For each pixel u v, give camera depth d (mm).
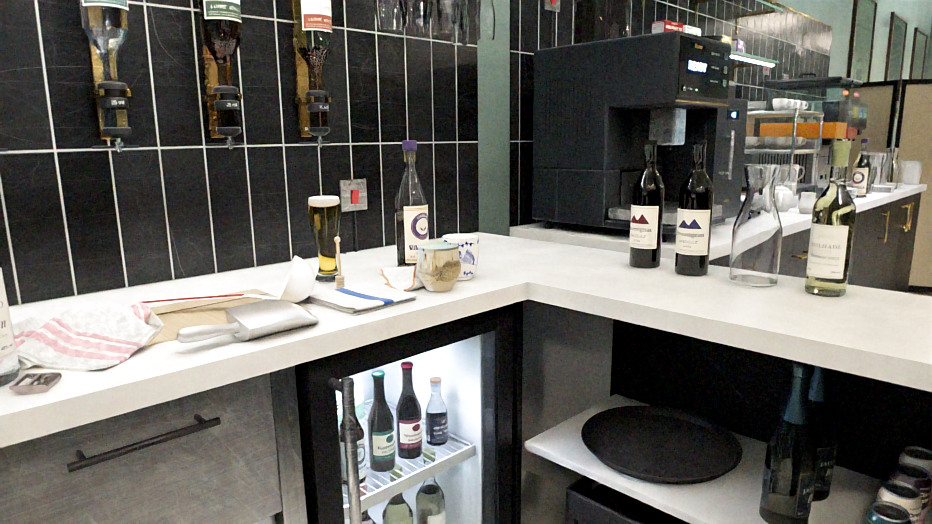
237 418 951
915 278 4373
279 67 1477
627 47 1756
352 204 1676
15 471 748
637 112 1956
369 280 1356
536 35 2103
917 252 4336
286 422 1015
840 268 1146
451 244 1278
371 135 1693
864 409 1248
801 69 3941
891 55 5534
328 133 1598
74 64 1179
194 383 846
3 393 750
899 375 841
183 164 1354
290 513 1047
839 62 4505
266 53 1449
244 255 1487
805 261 2434
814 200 2427
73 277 1234
